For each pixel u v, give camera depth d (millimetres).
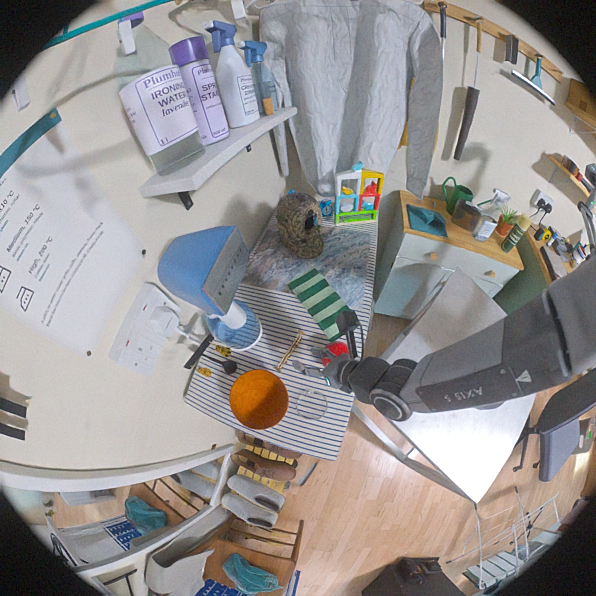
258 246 621
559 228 447
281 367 428
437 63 189
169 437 373
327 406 375
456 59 217
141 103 115
